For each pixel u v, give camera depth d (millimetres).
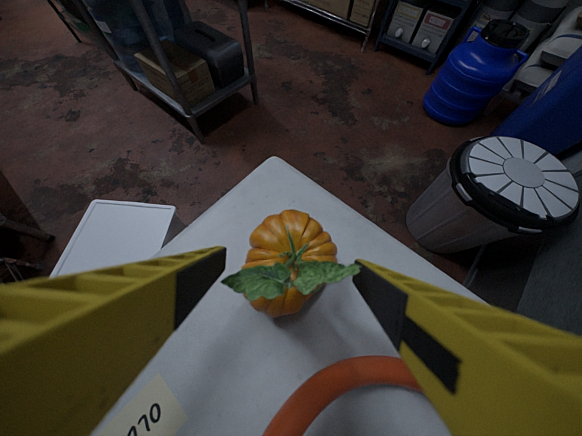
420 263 201
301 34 1975
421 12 1529
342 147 1383
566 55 1117
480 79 1187
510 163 733
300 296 145
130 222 932
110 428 149
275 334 175
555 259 698
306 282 95
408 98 1596
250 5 2212
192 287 73
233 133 1431
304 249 149
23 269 1034
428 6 1554
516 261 837
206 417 152
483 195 690
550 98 901
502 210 669
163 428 149
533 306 653
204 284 84
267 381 161
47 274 1025
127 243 890
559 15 1361
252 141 1401
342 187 1250
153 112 1514
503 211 669
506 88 1338
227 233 213
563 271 647
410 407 155
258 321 179
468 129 1460
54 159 1326
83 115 1496
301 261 141
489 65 1166
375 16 1728
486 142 784
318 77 1699
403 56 1832
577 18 1061
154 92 1294
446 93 1335
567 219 671
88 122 1467
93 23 1243
